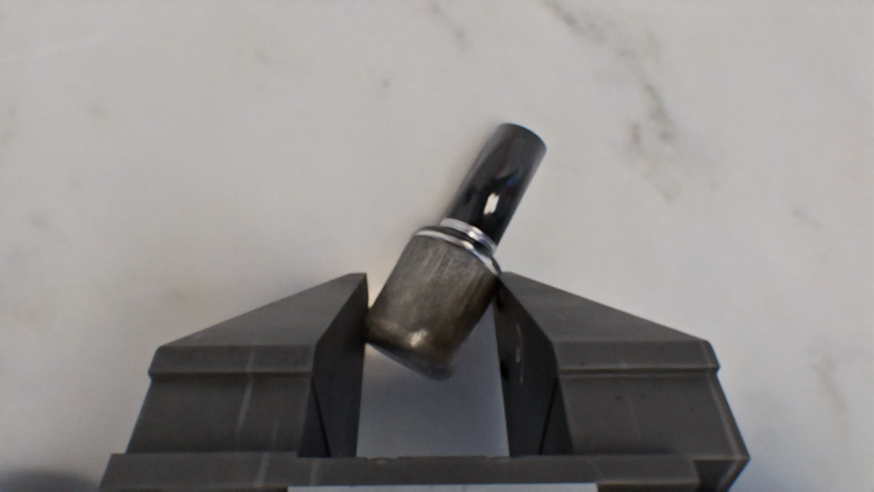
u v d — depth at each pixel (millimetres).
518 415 141
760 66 216
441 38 210
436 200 204
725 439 91
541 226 206
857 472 204
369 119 206
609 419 94
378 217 203
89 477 190
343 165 204
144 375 194
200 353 100
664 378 99
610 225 207
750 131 213
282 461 85
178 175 200
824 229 211
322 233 201
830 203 212
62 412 191
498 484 83
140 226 198
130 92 202
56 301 194
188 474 84
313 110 205
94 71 202
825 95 216
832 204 212
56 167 198
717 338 205
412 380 198
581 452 90
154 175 200
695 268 207
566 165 208
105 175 199
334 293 151
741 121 213
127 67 203
